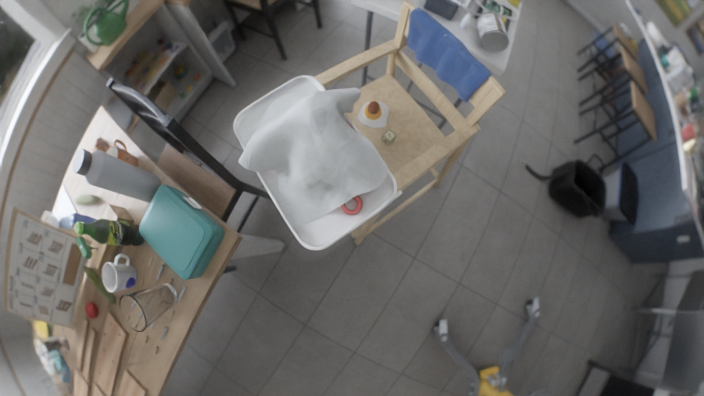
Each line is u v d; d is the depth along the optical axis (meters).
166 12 0.820
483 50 0.684
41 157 0.632
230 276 1.224
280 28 1.608
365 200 0.564
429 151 0.598
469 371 1.012
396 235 1.281
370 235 1.281
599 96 1.560
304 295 1.210
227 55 1.522
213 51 1.143
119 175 0.403
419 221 1.297
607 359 0.999
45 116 0.580
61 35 0.465
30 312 0.265
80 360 0.396
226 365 1.100
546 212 1.304
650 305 1.060
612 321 1.086
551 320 1.142
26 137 0.490
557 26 1.766
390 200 0.548
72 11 0.450
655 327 0.956
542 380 1.035
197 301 0.502
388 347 1.146
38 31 0.345
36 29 0.325
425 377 1.098
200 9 1.238
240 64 1.531
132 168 0.453
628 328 1.043
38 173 0.634
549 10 1.837
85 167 0.310
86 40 0.575
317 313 1.189
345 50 1.548
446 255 1.256
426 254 1.258
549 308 1.162
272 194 0.551
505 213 1.305
